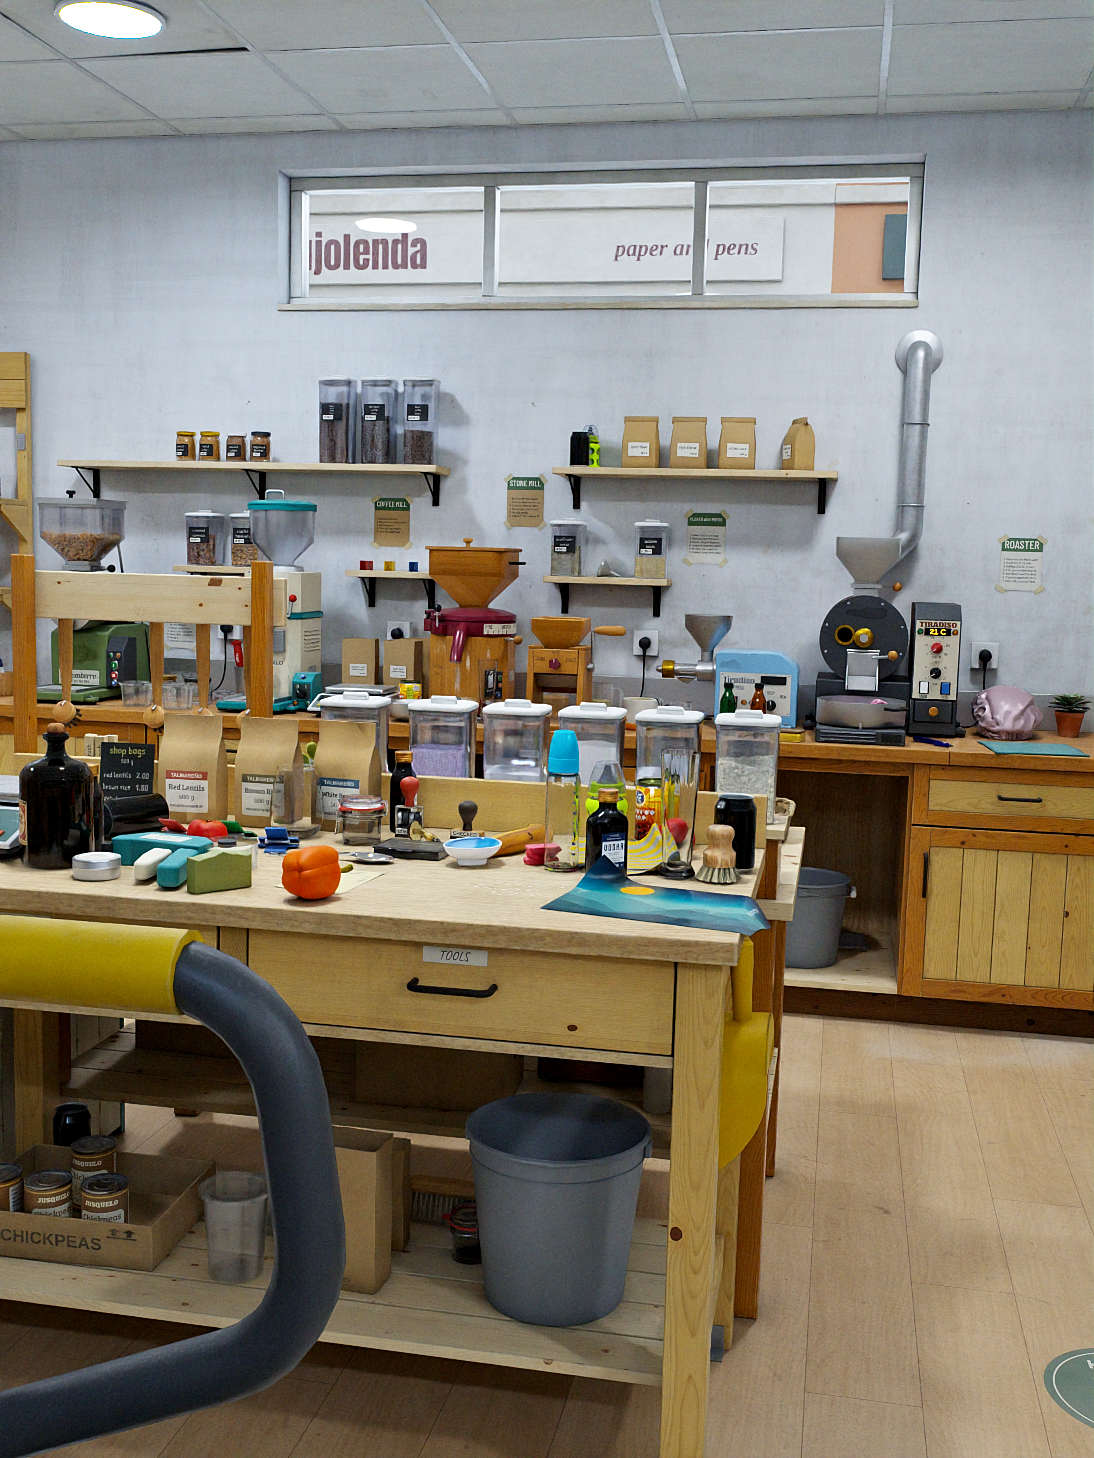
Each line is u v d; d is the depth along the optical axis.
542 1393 2.388
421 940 1.936
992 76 4.286
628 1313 2.204
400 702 4.640
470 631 4.679
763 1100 2.087
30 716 2.776
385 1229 2.270
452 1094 2.795
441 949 1.965
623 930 1.900
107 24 4.045
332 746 2.517
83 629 4.962
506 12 3.885
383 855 2.290
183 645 5.343
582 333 4.943
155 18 3.984
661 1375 2.040
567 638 4.415
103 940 0.547
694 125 4.798
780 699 4.536
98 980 0.542
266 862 2.256
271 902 2.000
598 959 1.925
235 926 1.986
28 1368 2.420
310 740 4.574
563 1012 1.942
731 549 4.926
